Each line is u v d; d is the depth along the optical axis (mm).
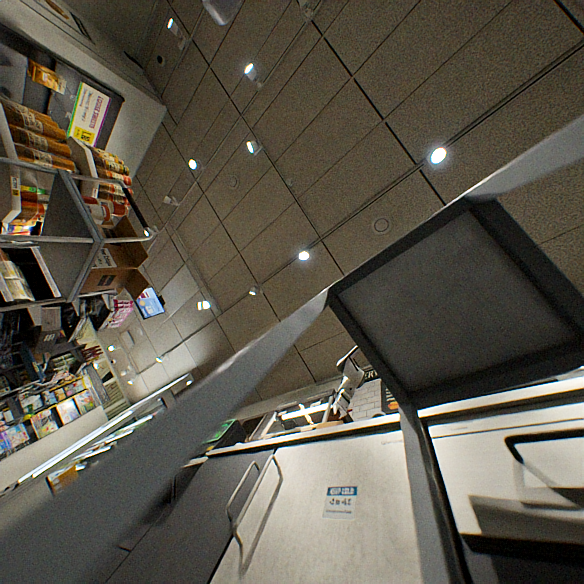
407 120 1799
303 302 2598
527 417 436
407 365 523
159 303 3759
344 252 2249
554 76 1404
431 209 1838
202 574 521
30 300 1740
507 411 469
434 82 1678
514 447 380
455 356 473
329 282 2386
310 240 2397
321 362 2622
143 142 3264
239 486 691
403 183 1897
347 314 535
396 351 529
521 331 414
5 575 67
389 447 552
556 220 1517
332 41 1946
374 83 1858
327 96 2048
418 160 1815
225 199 2846
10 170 1018
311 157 2225
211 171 2864
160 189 3411
